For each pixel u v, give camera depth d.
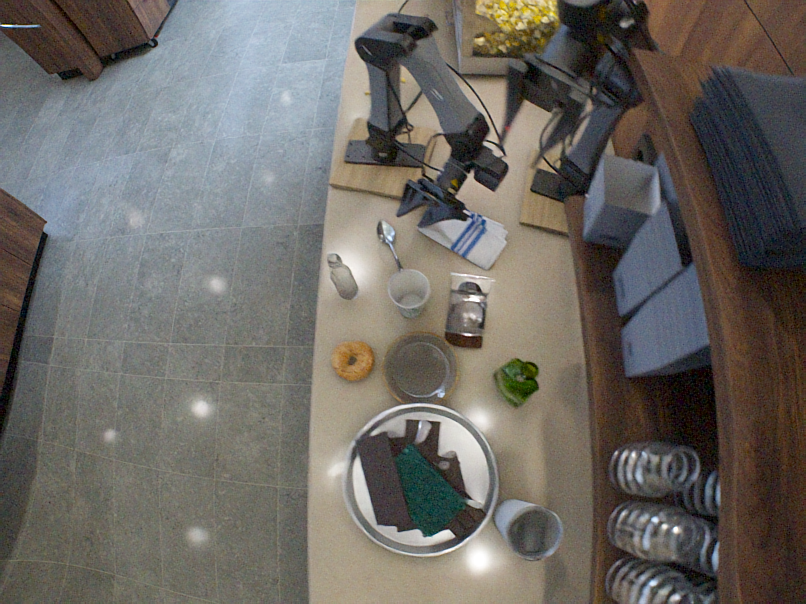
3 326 1.732
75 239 2.132
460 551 0.772
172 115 2.413
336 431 0.863
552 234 0.999
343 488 0.786
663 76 0.374
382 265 0.985
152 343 1.896
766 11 0.433
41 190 2.304
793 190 0.235
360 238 1.010
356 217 1.029
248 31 2.675
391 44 0.652
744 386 0.266
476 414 0.867
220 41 2.660
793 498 0.231
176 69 2.588
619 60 0.481
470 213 1.019
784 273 0.295
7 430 1.730
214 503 1.641
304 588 1.515
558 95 0.457
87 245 2.110
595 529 0.516
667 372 0.536
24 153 2.461
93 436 1.733
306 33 2.611
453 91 0.734
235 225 2.097
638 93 0.634
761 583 0.214
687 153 0.338
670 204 0.454
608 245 0.647
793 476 0.237
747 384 0.266
